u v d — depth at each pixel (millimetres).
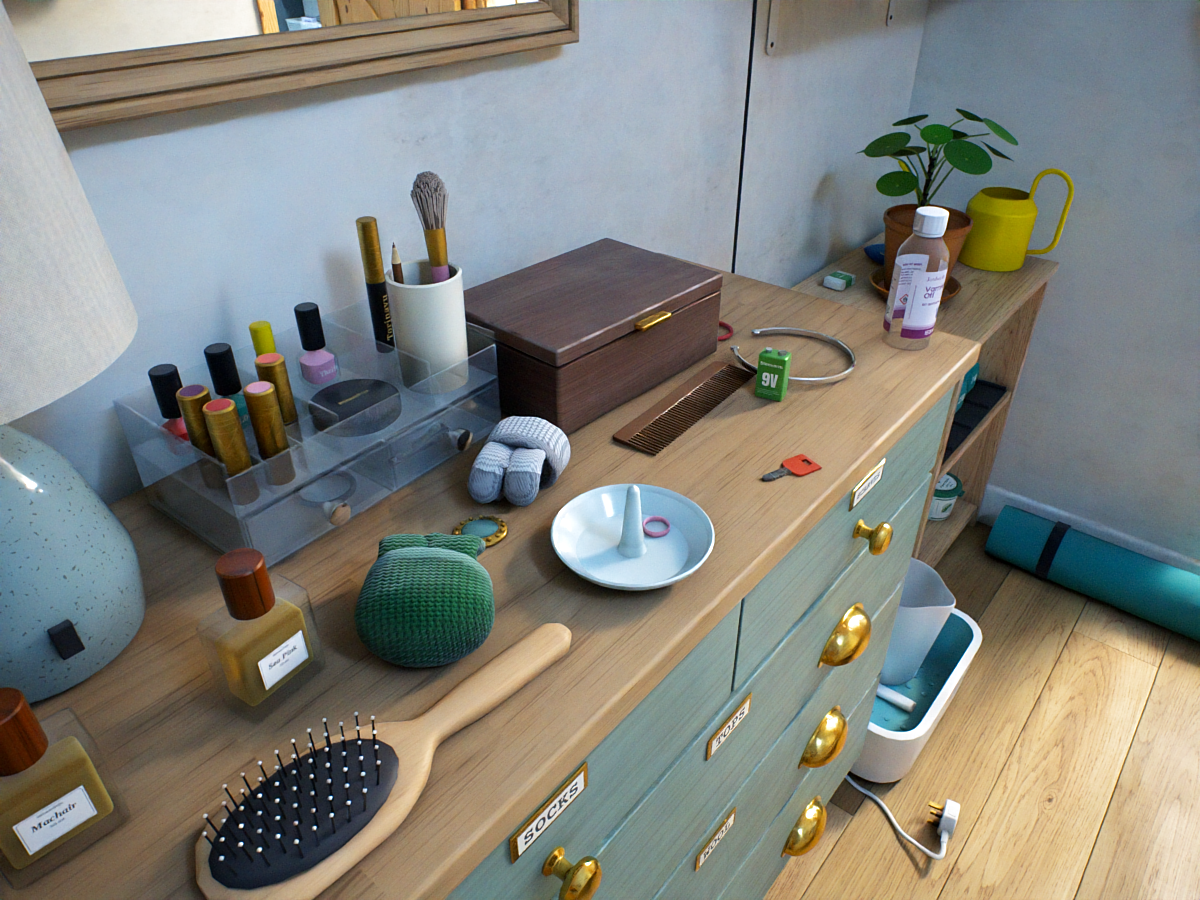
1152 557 1730
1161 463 1655
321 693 510
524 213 945
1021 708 1501
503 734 485
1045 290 1627
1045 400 1746
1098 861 1265
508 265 954
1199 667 1581
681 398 798
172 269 664
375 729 472
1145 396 1623
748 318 958
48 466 486
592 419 762
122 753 475
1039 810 1335
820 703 964
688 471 705
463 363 706
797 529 653
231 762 470
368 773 442
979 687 1541
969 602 1724
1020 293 1475
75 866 420
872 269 1567
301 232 740
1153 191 1475
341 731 448
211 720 493
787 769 951
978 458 1848
